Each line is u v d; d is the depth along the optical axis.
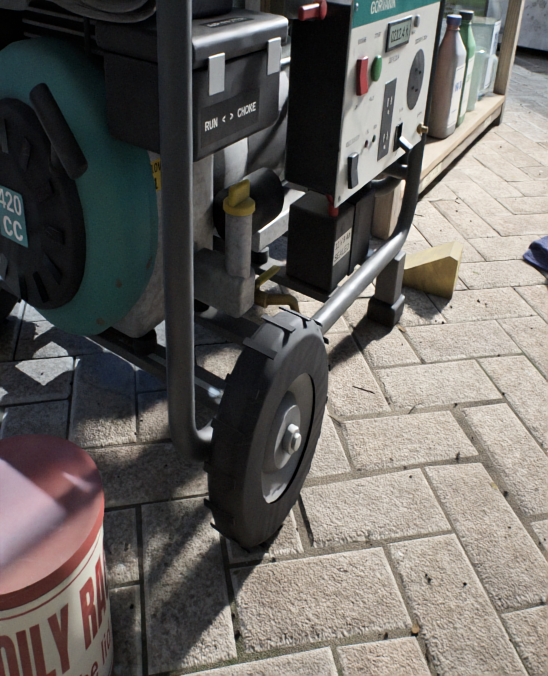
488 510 0.790
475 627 0.661
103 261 0.677
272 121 0.654
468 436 0.904
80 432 0.864
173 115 0.483
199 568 0.701
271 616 0.658
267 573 0.700
